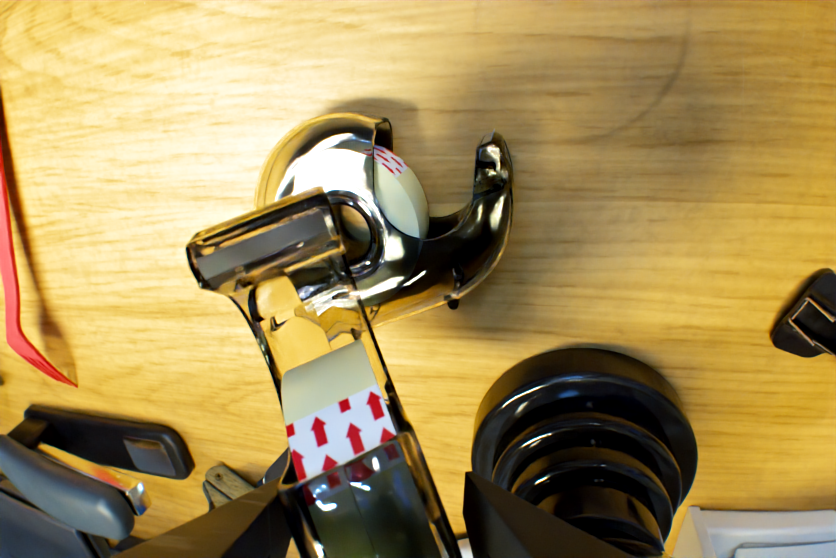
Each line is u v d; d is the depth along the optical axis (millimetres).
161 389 246
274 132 172
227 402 238
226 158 181
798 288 154
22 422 274
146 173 191
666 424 167
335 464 79
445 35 147
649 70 138
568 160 155
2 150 204
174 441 252
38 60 180
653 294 168
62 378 251
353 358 94
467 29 145
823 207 142
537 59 144
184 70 169
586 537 68
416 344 198
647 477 149
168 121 179
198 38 163
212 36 162
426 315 191
